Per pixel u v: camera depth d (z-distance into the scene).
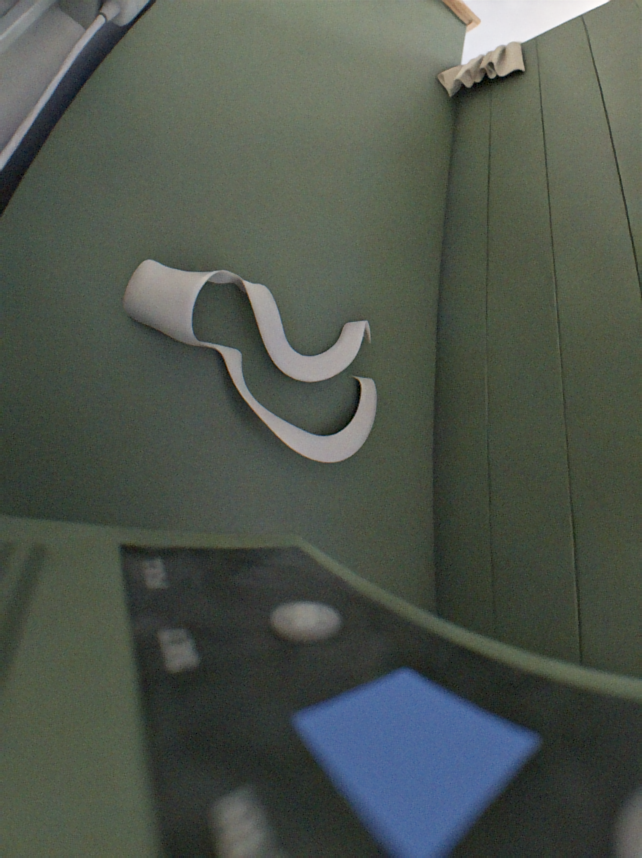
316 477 0.241
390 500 0.283
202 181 0.279
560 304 0.403
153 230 0.224
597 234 0.427
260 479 0.201
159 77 0.264
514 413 0.354
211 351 0.227
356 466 0.279
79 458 0.098
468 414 0.377
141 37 0.253
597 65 0.578
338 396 0.306
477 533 0.285
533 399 0.354
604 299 0.381
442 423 0.384
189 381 0.199
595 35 0.619
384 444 0.316
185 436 0.173
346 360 0.317
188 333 0.192
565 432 0.319
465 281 0.486
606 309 0.373
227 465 0.187
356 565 0.211
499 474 0.319
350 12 0.541
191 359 0.209
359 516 0.248
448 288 0.494
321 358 0.304
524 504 0.289
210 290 0.250
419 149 0.570
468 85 0.685
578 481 0.283
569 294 0.404
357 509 0.251
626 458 0.278
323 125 0.431
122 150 0.217
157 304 0.188
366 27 0.563
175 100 0.275
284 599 0.054
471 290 0.473
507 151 0.578
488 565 0.257
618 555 0.222
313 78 0.440
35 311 0.116
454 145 0.656
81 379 0.126
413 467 0.327
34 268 0.125
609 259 0.403
